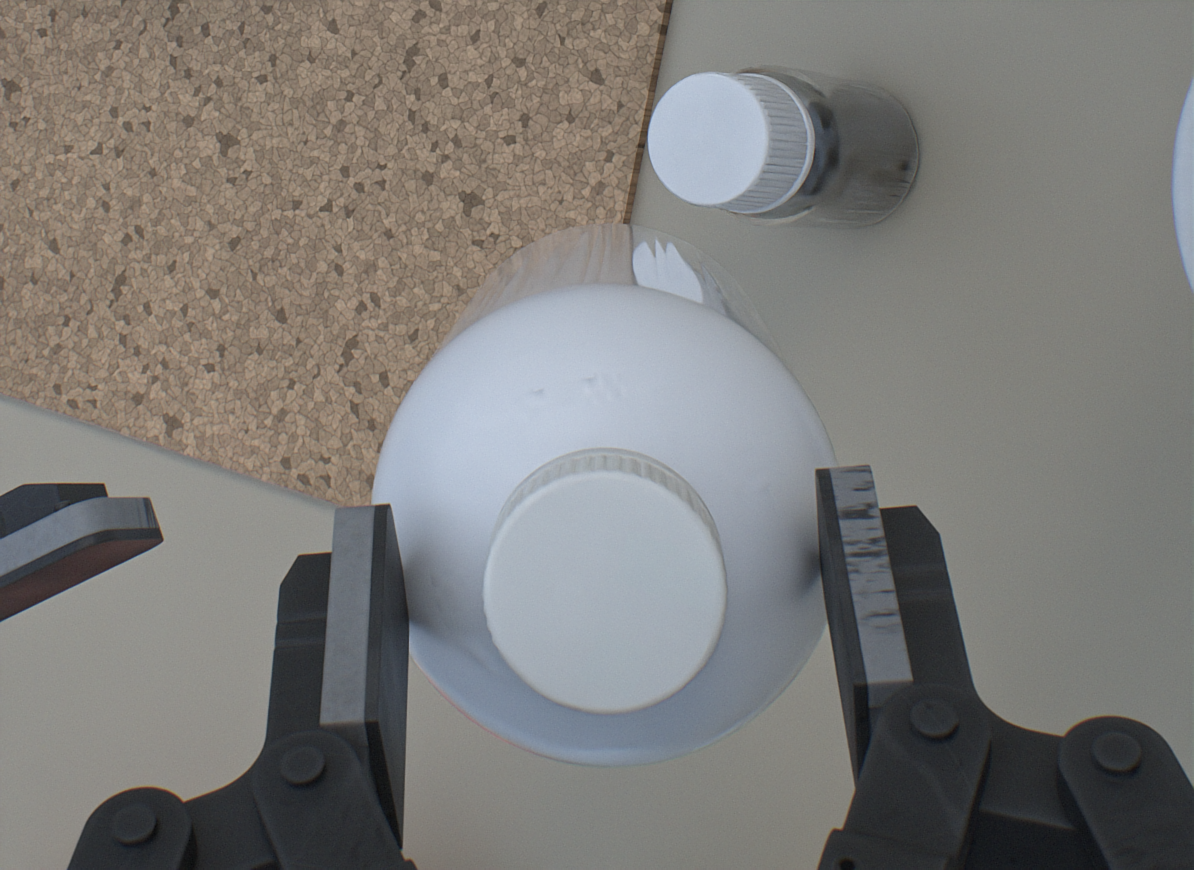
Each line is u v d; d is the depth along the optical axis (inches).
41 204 28.53
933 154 23.44
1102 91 22.69
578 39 25.25
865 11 23.91
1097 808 10.09
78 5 28.53
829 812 23.36
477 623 12.16
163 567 27.41
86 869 10.39
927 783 10.29
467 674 12.35
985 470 22.91
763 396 12.51
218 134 27.38
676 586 11.24
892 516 11.86
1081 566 22.40
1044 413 22.69
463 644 12.26
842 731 23.36
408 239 26.03
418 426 12.66
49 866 27.80
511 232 25.43
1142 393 22.27
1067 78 22.87
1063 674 22.39
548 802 24.81
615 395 12.21
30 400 28.34
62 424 28.29
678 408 12.20
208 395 27.12
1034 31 23.06
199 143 27.49
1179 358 22.13
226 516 27.05
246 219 27.08
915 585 11.48
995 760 10.59
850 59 23.94
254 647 26.72
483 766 25.21
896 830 10.11
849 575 11.36
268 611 26.67
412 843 25.54
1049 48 22.98
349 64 26.60
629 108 24.89
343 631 11.42
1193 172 17.17
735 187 20.80
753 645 12.18
